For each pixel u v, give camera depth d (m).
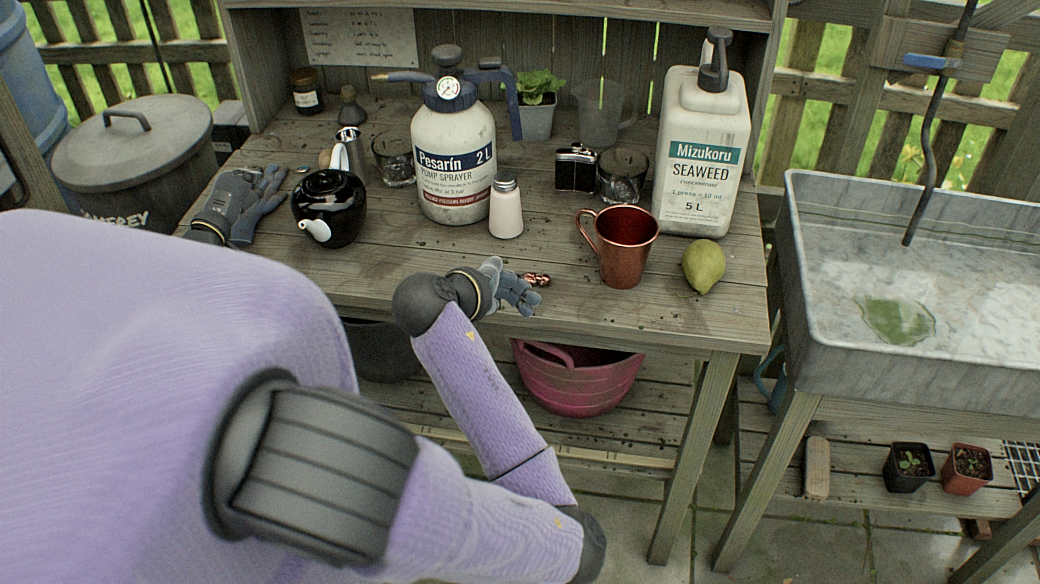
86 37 2.107
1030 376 0.978
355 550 0.426
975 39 1.128
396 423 0.440
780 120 1.911
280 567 0.525
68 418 0.397
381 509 0.420
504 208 1.123
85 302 0.479
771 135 1.954
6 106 0.825
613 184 1.176
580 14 1.120
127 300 0.480
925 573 1.576
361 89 1.535
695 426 1.224
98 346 0.444
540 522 0.587
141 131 1.498
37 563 0.332
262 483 0.404
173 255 0.524
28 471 0.367
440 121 1.073
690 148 1.031
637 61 1.372
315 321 0.517
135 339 0.438
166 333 0.445
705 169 1.051
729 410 1.764
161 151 1.450
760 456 1.305
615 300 1.065
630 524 1.719
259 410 0.425
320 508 0.396
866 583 1.571
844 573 1.594
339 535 0.397
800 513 1.716
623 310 1.050
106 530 0.355
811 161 2.808
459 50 1.029
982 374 0.995
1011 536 1.323
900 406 1.092
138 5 4.364
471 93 1.059
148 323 0.453
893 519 1.685
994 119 1.715
